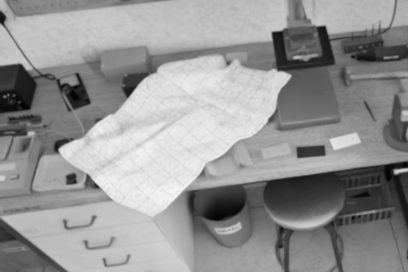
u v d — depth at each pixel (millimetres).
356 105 1412
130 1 1388
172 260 1709
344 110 1402
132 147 1321
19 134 1349
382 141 1332
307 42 1176
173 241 1653
